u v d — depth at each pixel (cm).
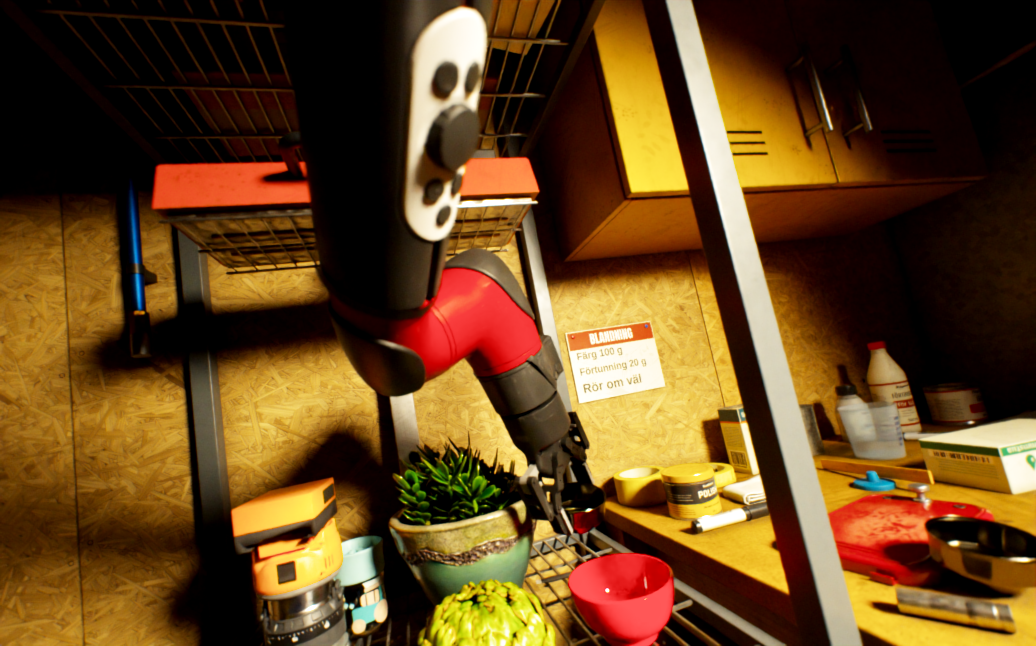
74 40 72.0
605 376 86.3
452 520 49.4
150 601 62.0
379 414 74.5
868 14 82.7
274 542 42.8
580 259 88.6
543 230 88.9
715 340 95.4
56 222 67.0
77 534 61.3
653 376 89.2
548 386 44.5
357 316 27.2
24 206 66.2
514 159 50.6
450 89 18.4
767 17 75.0
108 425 64.3
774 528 34.4
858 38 80.6
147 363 66.9
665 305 93.5
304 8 16.0
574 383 84.9
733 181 35.9
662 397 89.5
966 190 99.8
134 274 63.9
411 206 21.4
